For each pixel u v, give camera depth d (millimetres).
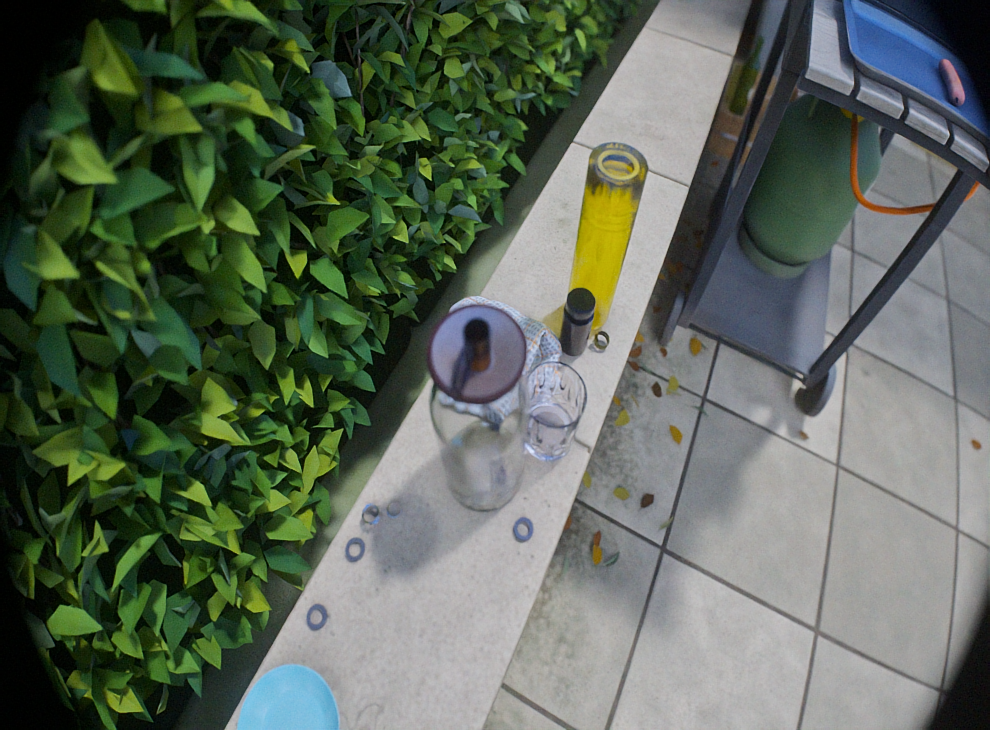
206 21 495
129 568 461
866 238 1637
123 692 492
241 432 609
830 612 1028
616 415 1281
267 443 689
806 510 1150
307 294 684
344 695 495
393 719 485
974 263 1601
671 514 1152
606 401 674
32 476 477
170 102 367
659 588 1066
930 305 1487
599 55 1559
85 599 479
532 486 614
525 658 998
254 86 458
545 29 1028
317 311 718
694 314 1296
